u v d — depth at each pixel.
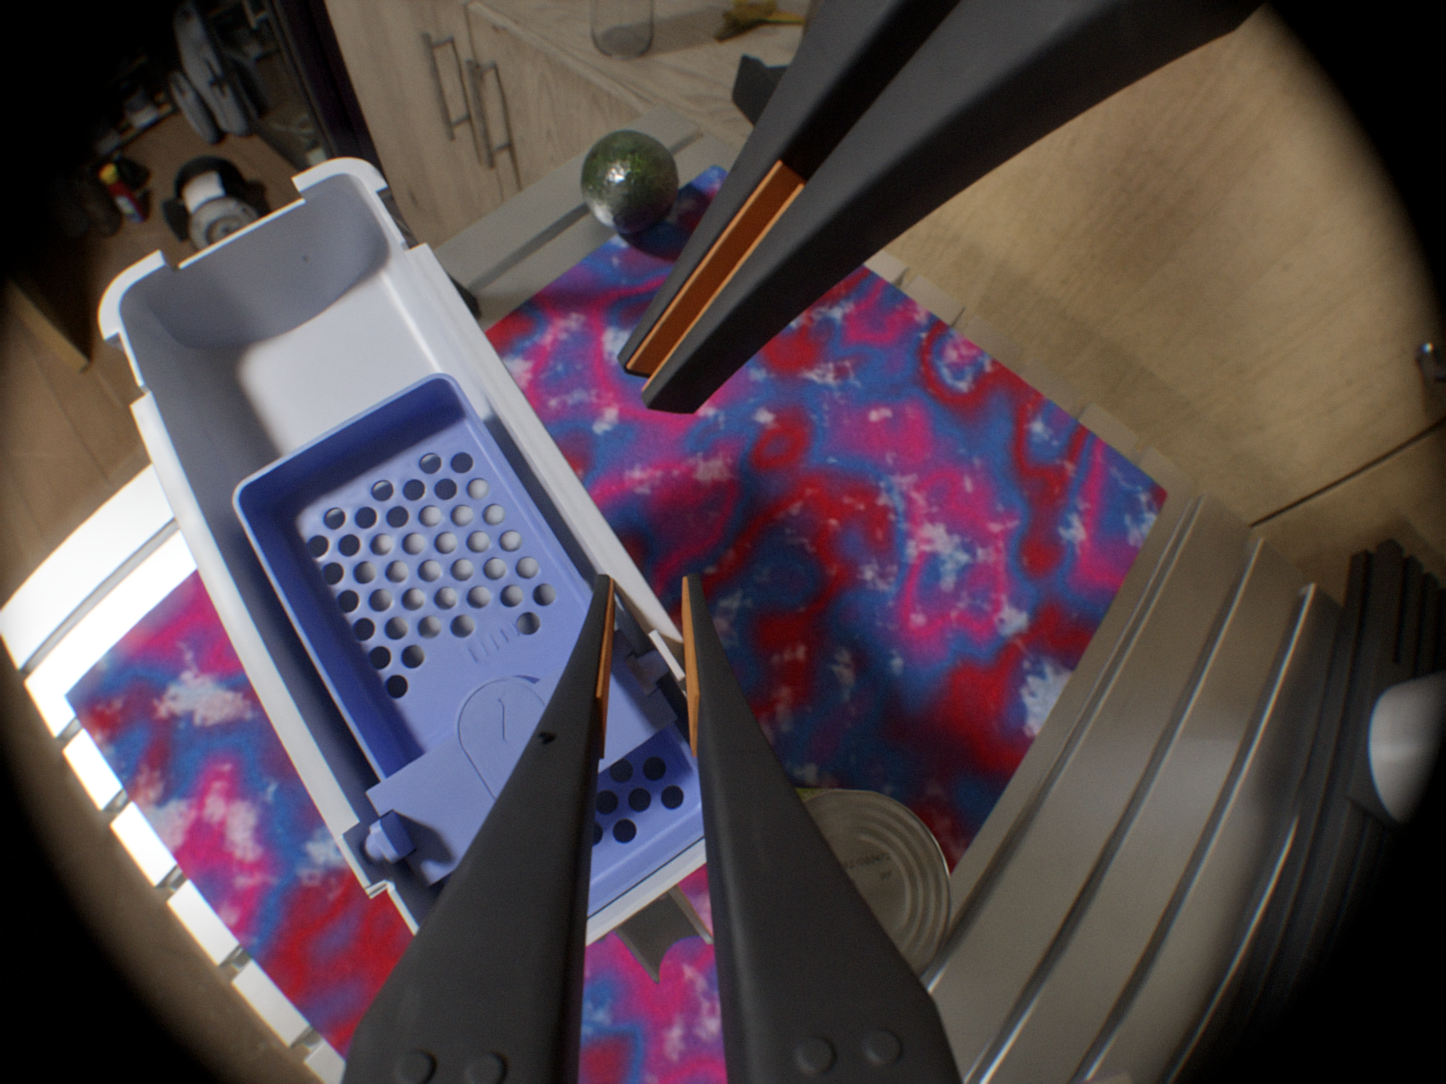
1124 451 0.445
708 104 0.711
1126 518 0.421
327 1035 0.267
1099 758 0.362
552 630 0.204
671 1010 0.291
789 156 0.117
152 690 0.315
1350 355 0.386
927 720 0.357
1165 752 0.369
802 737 0.346
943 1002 0.306
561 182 0.481
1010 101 0.094
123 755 0.300
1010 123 0.100
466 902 0.091
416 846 0.164
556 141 0.839
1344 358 0.390
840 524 0.396
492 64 0.796
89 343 1.382
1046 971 0.319
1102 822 0.348
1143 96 0.374
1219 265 0.414
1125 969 0.318
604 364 0.420
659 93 0.710
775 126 0.115
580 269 0.447
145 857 0.286
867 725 0.352
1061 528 0.412
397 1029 0.073
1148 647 0.391
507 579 0.205
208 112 1.708
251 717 0.317
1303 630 0.409
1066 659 0.379
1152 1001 0.312
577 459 0.393
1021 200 0.485
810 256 0.118
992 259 0.540
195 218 1.364
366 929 0.288
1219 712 0.380
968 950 0.316
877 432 0.424
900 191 0.109
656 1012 0.290
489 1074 0.069
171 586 0.339
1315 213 0.346
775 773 0.119
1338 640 0.405
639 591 0.186
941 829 0.336
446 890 0.093
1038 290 0.531
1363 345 0.374
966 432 0.432
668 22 0.768
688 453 0.403
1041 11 0.085
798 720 0.349
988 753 0.353
